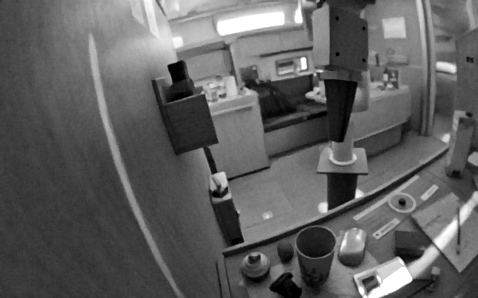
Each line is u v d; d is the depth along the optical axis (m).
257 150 2.356
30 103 0.073
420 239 0.351
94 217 0.111
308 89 3.081
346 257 0.397
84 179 0.113
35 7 0.069
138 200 0.190
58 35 0.101
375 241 0.422
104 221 0.121
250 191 2.126
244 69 2.836
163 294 0.160
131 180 0.188
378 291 0.301
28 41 0.069
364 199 0.550
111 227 0.127
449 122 2.318
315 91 2.323
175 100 0.420
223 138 2.215
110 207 0.135
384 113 1.936
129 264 0.130
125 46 0.254
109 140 0.164
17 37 0.058
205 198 0.711
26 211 0.057
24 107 0.068
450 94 2.341
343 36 0.241
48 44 0.090
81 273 0.078
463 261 0.247
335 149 0.836
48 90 0.090
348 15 0.237
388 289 0.295
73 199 0.096
